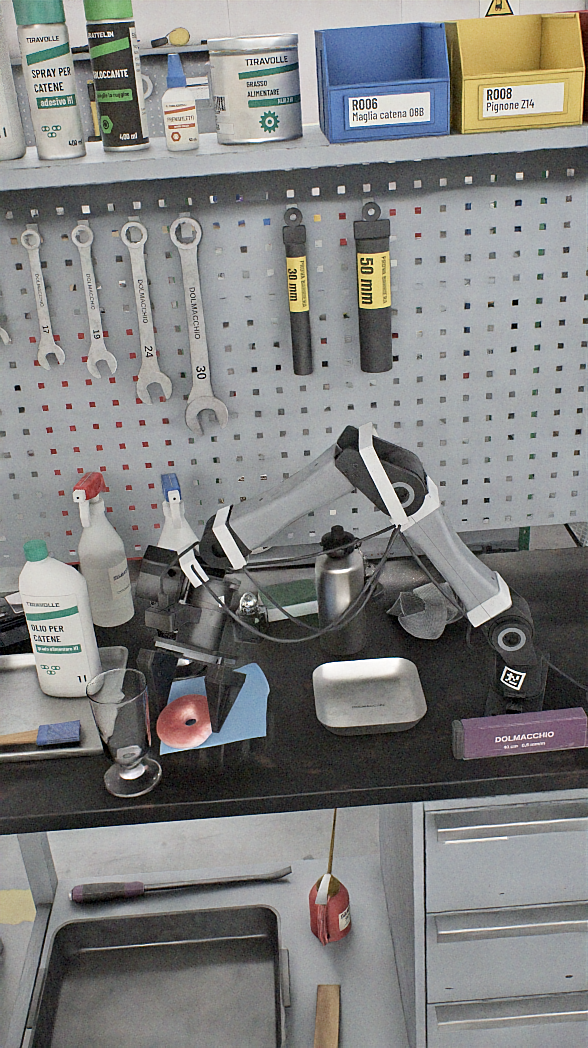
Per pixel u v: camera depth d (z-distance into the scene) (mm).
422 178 1492
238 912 1901
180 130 1279
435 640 1573
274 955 1875
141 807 1283
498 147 1251
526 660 1371
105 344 1585
